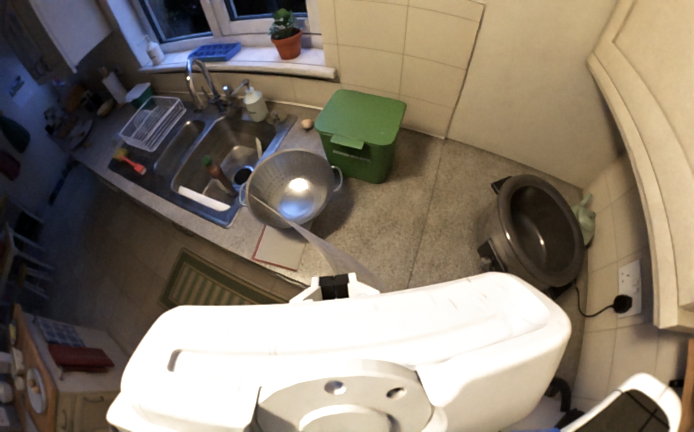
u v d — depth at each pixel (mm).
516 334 79
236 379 70
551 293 480
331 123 622
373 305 115
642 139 231
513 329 82
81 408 501
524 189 578
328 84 817
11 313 766
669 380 161
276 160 709
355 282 157
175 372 70
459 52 559
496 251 564
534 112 614
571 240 500
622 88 275
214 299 1471
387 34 587
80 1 434
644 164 226
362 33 606
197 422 52
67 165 2133
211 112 970
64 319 1257
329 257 195
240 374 75
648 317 302
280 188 746
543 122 626
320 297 155
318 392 61
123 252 1617
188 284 1511
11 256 869
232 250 686
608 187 590
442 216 720
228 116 947
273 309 116
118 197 1886
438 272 647
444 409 58
